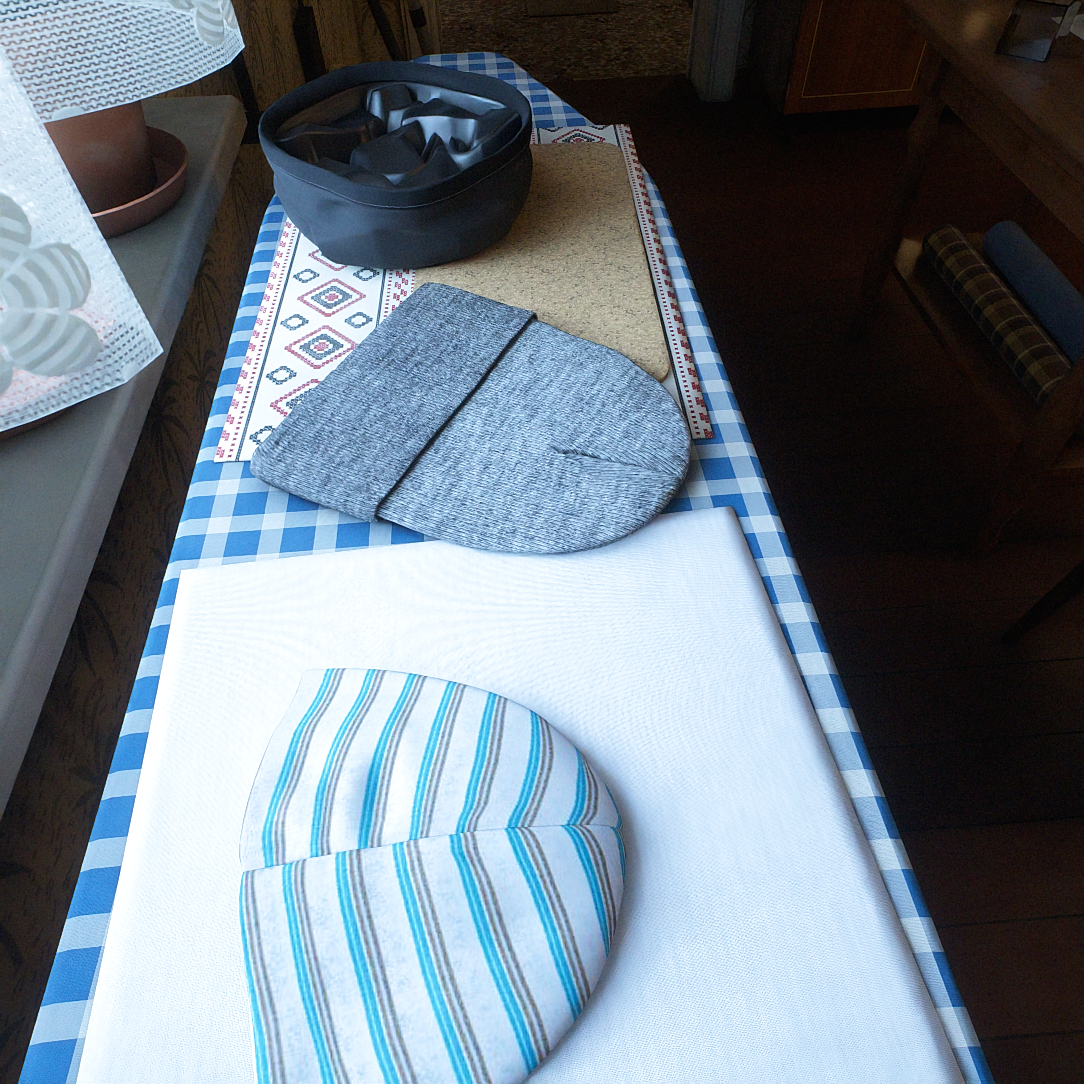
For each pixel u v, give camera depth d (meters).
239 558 0.438
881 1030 0.289
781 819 0.338
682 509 0.454
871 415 1.790
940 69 1.498
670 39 3.270
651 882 0.323
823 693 0.377
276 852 0.303
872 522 1.587
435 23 2.652
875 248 1.783
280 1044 0.274
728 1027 0.290
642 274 0.600
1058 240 2.231
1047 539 1.550
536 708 0.374
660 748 0.360
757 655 0.390
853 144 2.637
